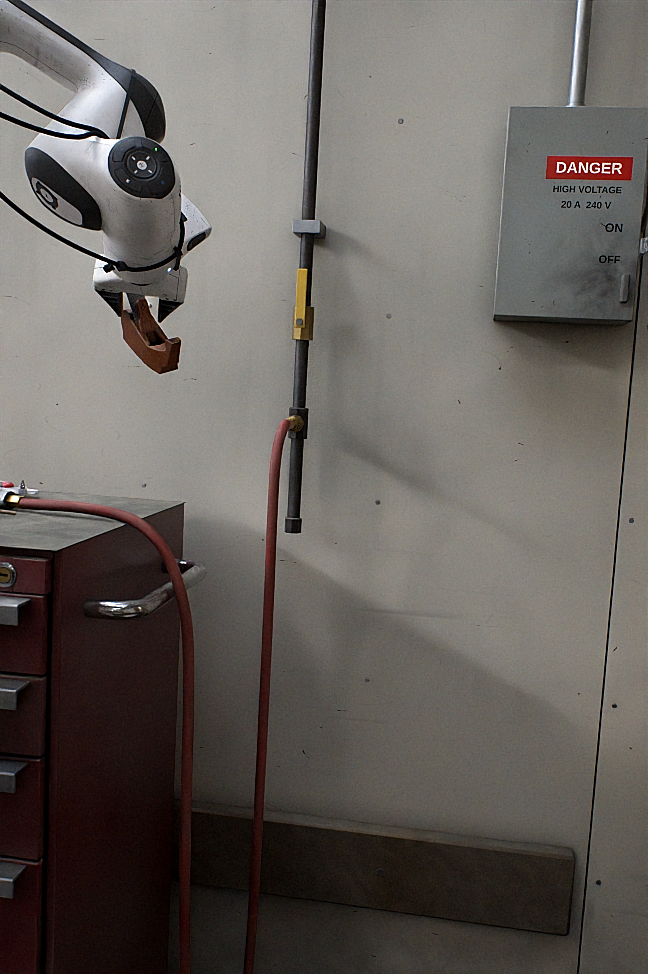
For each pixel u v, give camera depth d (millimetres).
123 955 1414
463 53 1466
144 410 1612
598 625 1525
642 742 1533
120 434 1624
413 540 1560
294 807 1643
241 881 1635
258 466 1590
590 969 1587
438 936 1625
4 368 1646
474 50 1463
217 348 1580
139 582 1368
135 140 987
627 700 1530
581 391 1491
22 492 1432
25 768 1120
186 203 1151
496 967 1614
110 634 1270
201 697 1650
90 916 1271
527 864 1549
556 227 1371
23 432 1653
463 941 1618
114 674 1295
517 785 1574
